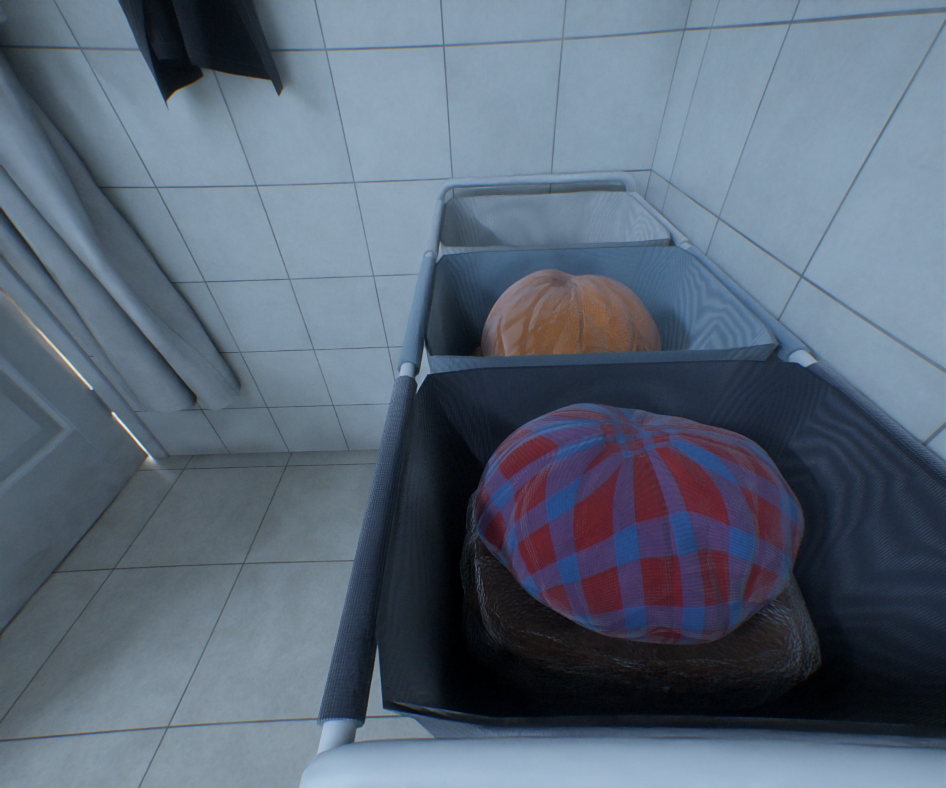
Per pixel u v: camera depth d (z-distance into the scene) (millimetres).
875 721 310
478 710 510
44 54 727
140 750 814
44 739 838
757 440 422
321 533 1143
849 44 406
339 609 987
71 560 1116
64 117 781
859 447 324
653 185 826
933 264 333
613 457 293
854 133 398
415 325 455
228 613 991
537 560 285
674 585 257
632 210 774
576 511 278
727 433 307
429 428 387
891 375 365
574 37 704
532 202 820
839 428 341
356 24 693
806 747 157
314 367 1150
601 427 306
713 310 513
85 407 1174
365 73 732
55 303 899
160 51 653
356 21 691
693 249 586
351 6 680
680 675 282
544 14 686
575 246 612
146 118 778
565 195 812
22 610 1026
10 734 848
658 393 404
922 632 284
